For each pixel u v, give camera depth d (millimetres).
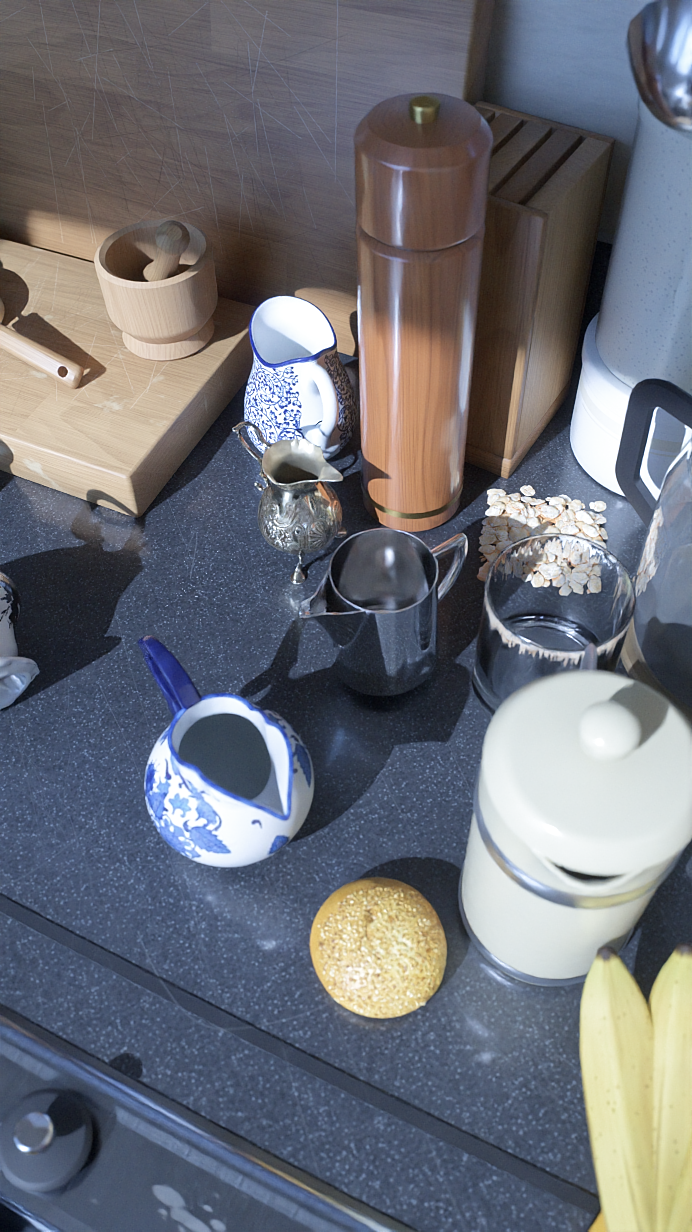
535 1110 507
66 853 596
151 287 722
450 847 594
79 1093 511
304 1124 506
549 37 677
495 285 643
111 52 762
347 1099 513
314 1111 510
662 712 438
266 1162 493
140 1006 543
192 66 741
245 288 847
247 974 552
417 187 516
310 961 556
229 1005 542
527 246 609
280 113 734
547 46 682
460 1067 521
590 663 505
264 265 825
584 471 770
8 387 775
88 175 844
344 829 602
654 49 472
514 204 599
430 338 594
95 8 744
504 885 467
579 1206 480
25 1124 474
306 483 653
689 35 458
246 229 810
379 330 600
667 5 461
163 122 781
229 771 618
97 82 784
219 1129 505
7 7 775
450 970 551
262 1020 537
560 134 647
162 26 730
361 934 528
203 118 764
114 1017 540
